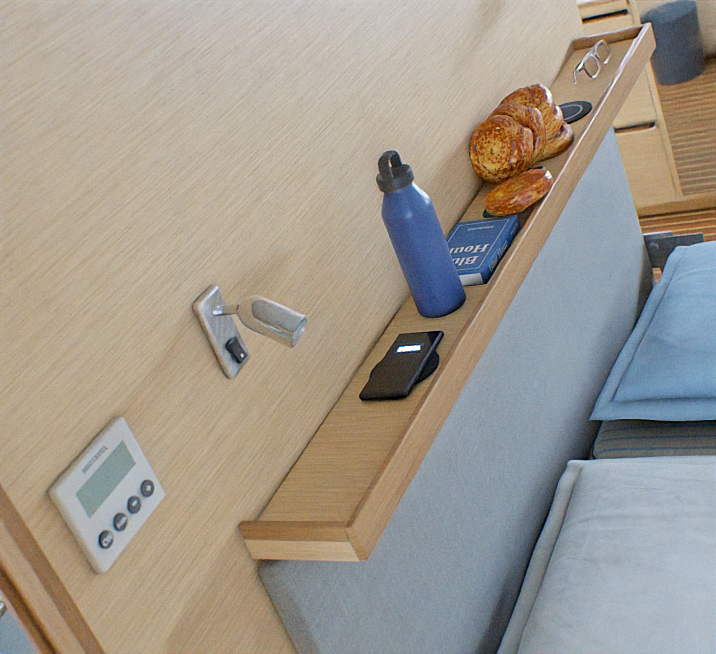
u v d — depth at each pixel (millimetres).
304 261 1609
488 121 2027
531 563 1912
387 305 1790
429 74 1960
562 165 2002
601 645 1631
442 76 2000
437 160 1963
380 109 1814
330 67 1701
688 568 1692
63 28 1261
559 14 2471
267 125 1559
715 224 3920
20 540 1156
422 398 1538
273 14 1590
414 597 1723
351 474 1488
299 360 1582
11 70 1196
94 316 1265
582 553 1780
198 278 1415
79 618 1214
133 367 1310
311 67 1659
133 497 1270
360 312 1723
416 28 1932
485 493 1944
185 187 1408
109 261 1290
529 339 2140
